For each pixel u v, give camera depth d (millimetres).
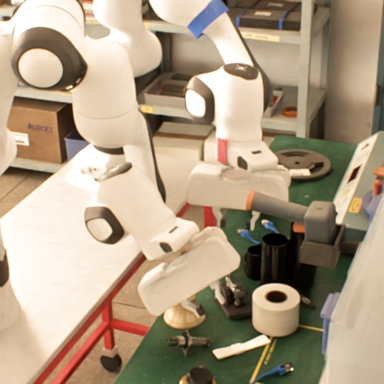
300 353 1616
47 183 2228
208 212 2363
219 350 1617
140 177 1546
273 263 1753
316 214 1427
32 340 1650
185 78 3825
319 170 2285
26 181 4016
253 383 1535
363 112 3731
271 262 1753
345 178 2161
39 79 1327
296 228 1470
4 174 4084
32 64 1311
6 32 1383
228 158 1603
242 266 1882
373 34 3561
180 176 2248
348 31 3592
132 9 1941
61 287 1806
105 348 2763
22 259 1907
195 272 1579
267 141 3601
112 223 1570
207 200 1674
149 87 3785
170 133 3847
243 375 1564
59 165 3931
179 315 1691
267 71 3801
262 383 1543
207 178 1651
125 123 1463
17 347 1633
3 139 1527
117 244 1954
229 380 1552
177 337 1608
